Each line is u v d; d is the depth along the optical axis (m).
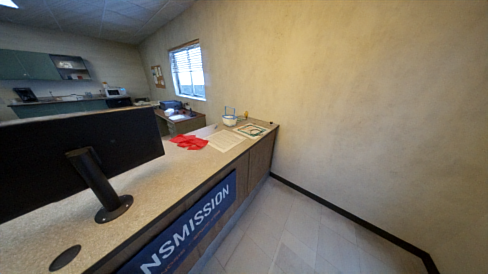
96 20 2.327
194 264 0.824
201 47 1.959
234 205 1.102
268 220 1.263
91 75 3.417
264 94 1.482
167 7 1.869
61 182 0.397
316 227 1.209
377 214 1.110
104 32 2.929
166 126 3.090
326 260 0.987
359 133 1.016
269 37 1.241
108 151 0.462
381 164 0.986
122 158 0.508
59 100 2.951
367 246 1.075
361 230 1.191
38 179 0.358
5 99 2.596
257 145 1.164
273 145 1.584
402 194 0.961
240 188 1.110
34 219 0.450
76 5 1.855
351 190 1.188
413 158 0.866
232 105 1.909
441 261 0.879
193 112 2.663
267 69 1.359
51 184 0.382
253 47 1.386
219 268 0.936
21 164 0.326
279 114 1.435
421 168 0.856
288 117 1.374
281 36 1.168
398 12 0.726
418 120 0.801
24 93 2.556
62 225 0.433
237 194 1.091
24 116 2.535
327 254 1.021
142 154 0.566
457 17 0.622
